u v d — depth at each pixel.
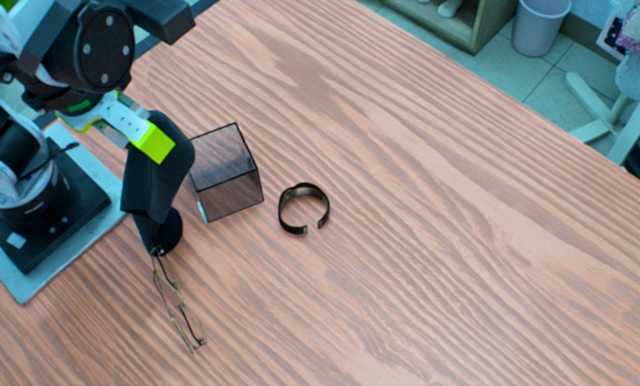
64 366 0.670
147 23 0.493
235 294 0.724
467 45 1.984
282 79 0.902
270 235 0.766
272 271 0.741
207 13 0.975
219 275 0.736
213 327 0.701
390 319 0.711
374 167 0.823
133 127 0.488
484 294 0.729
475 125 0.863
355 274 0.741
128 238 0.759
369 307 0.719
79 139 0.839
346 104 0.879
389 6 2.157
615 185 0.815
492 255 0.757
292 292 0.727
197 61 0.919
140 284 0.727
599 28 1.997
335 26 0.962
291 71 0.911
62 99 0.473
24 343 0.682
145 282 0.729
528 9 1.889
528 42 1.997
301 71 0.911
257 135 0.847
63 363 0.672
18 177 0.649
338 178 0.813
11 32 0.377
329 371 0.677
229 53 0.928
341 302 0.721
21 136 0.642
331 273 0.741
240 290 0.727
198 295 0.722
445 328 0.706
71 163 0.789
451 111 0.876
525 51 2.036
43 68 0.407
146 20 0.490
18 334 0.687
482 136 0.854
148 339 0.691
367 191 0.803
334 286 0.732
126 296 0.718
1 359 0.670
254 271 0.740
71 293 0.718
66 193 0.753
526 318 0.713
